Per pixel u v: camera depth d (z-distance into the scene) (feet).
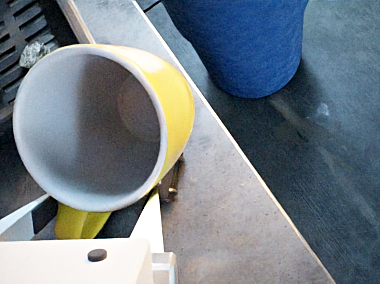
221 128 1.717
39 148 0.803
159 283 0.503
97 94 0.981
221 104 4.786
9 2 2.139
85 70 0.874
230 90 4.581
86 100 0.951
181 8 3.050
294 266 1.515
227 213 1.618
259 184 1.622
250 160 4.537
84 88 0.927
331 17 4.786
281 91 4.674
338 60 4.630
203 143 1.716
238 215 1.607
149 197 0.783
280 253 1.537
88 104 0.961
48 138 0.835
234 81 4.243
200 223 1.630
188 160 1.710
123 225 1.695
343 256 4.083
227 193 1.639
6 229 0.660
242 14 2.973
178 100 0.768
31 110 0.782
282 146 4.504
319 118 4.500
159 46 1.886
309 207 4.274
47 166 0.801
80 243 0.465
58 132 0.866
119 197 0.767
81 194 0.791
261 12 3.011
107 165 0.926
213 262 1.580
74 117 0.920
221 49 3.460
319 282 1.483
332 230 4.168
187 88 0.884
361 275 4.004
